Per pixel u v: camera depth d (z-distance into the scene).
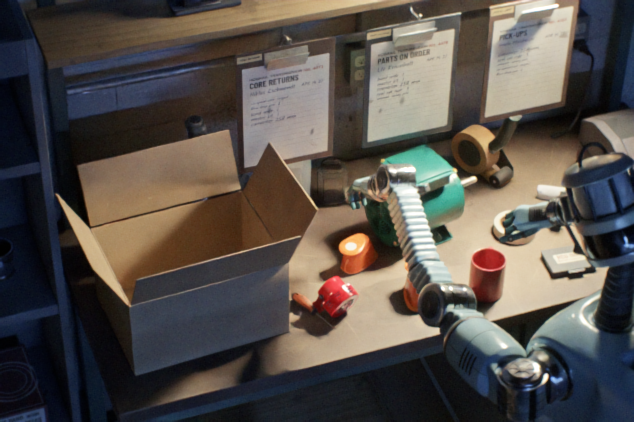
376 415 4.050
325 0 3.243
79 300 3.395
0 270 3.389
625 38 3.868
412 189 3.180
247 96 3.247
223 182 3.376
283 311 3.274
